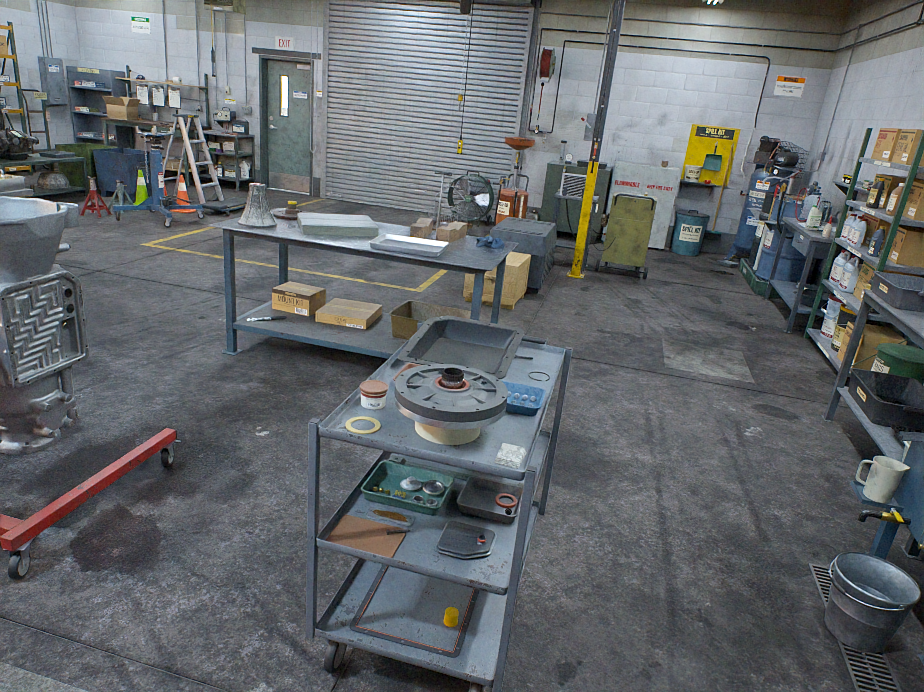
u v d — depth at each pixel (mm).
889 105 6130
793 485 3404
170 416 3450
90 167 8803
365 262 6921
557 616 2361
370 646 1914
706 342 5497
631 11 8658
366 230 4087
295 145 10638
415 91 9662
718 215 9199
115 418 3376
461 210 8700
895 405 3573
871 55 6892
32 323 2427
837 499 3315
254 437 3332
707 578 2640
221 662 2037
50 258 2414
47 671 1948
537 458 2423
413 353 2238
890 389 4032
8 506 2639
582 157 9413
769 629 2402
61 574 2320
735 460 3598
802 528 3040
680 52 8667
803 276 5817
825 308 5978
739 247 8700
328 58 9834
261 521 2705
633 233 7226
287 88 10358
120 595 2254
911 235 4542
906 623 2505
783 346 5598
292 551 2551
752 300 6998
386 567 2265
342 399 3834
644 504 3101
